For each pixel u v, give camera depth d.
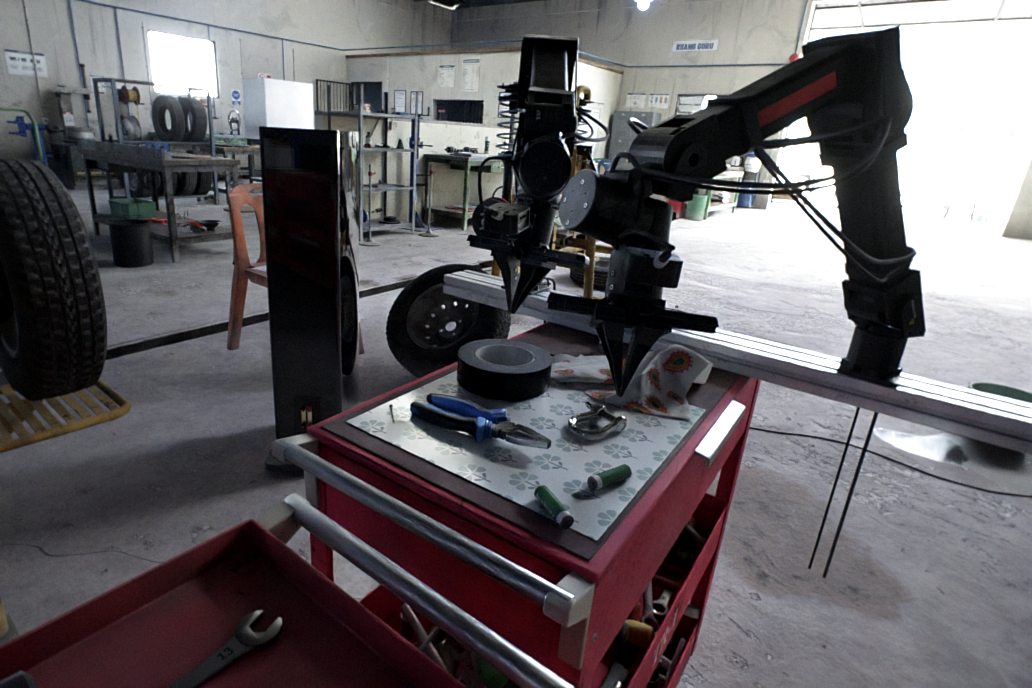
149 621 0.427
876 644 1.378
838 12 11.768
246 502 1.741
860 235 0.707
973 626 1.452
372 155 6.307
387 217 6.269
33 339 1.220
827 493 1.976
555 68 0.830
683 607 0.928
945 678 1.301
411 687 0.389
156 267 4.371
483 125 7.713
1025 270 6.568
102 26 9.023
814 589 1.537
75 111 9.016
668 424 0.708
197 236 4.631
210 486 1.806
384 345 3.071
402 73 11.912
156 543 1.552
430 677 0.379
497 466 0.596
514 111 2.710
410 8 13.878
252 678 0.389
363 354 2.932
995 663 1.349
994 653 1.377
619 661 0.836
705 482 0.801
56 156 8.442
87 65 8.993
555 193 0.714
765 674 1.279
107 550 1.517
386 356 2.924
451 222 7.396
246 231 6.001
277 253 1.690
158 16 9.609
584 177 0.563
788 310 4.252
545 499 0.526
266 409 2.312
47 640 0.390
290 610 0.445
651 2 12.016
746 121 0.566
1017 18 10.892
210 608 0.442
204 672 0.384
